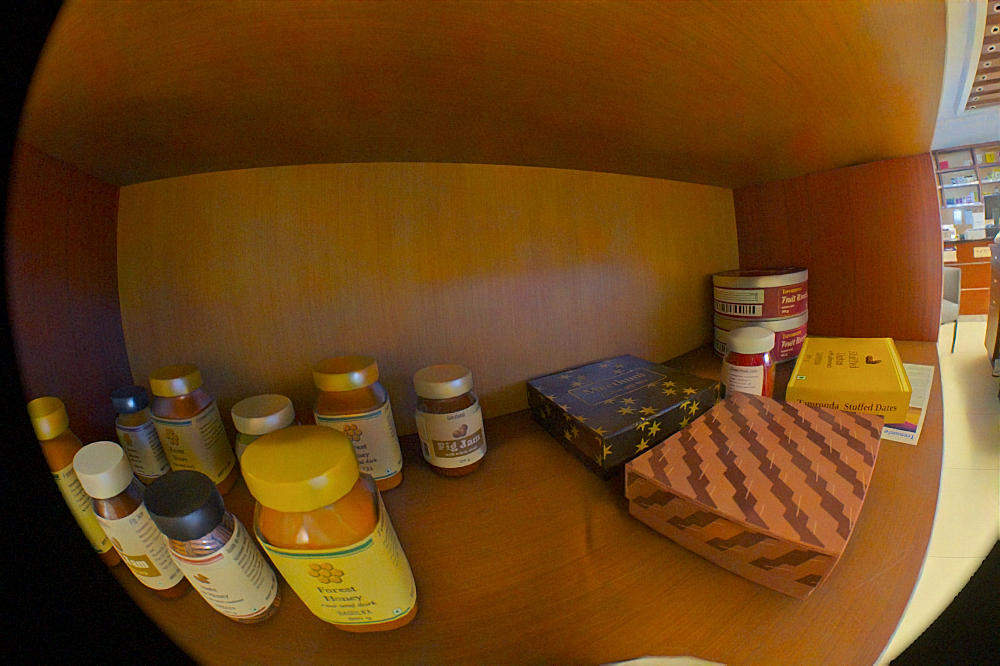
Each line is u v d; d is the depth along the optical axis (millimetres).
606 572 142
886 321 375
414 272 368
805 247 542
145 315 187
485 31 153
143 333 182
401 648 71
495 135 317
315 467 100
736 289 489
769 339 288
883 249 386
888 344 285
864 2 82
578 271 475
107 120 70
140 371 169
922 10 58
